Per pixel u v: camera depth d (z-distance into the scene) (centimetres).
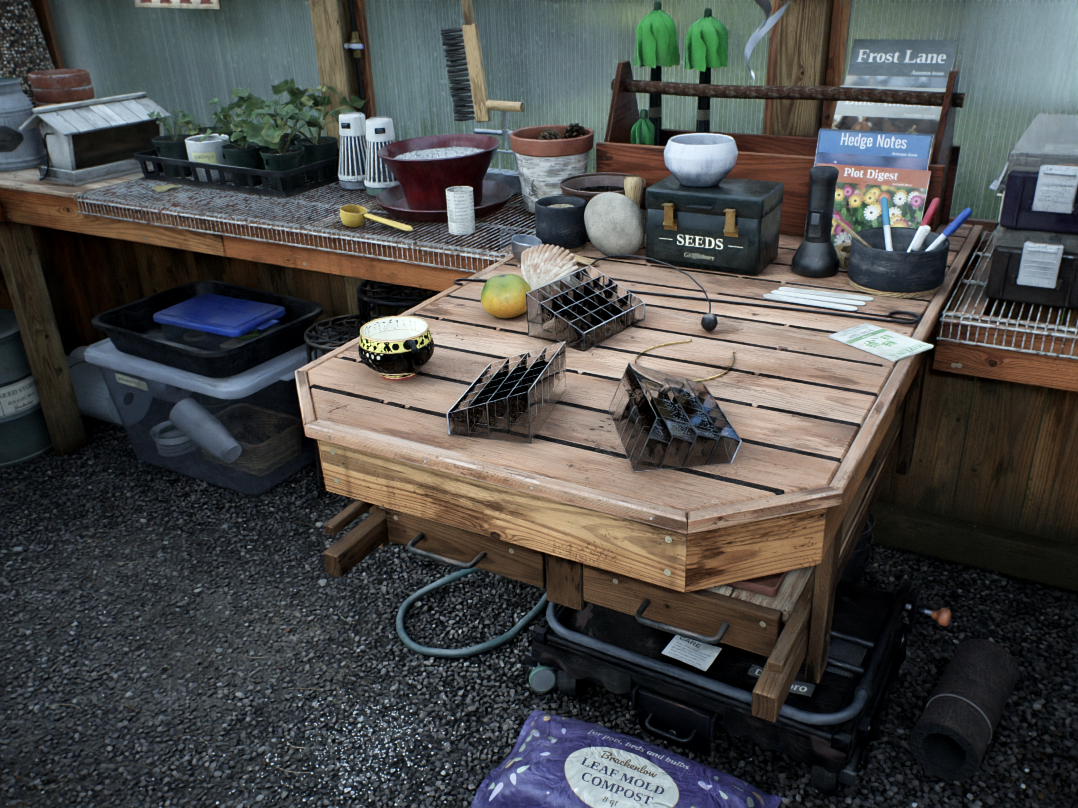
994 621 211.0
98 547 245.9
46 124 247.9
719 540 104.4
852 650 177.1
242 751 183.3
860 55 195.1
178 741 186.2
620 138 206.2
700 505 102.5
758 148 204.5
